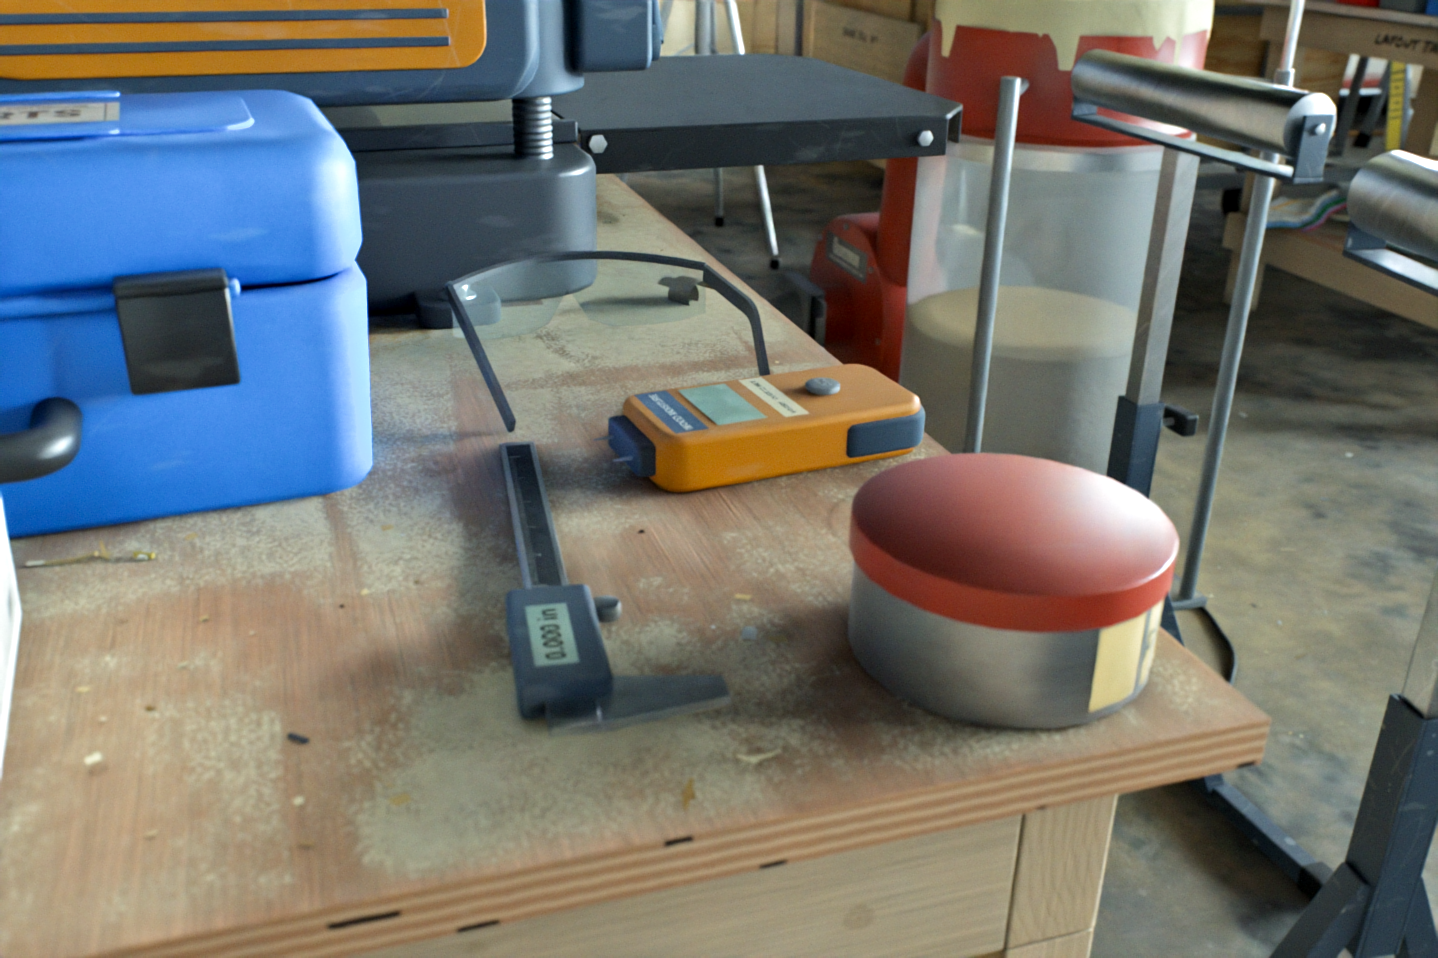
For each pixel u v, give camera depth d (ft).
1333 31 10.233
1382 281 10.050
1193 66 5.402
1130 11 5.139
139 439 1.723
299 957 1.143
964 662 1.365
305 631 1.538
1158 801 5.452
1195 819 5.351
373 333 2.518
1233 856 5.152
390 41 2.279
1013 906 1.555
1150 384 4.442
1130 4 5.129
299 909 1.129
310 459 1.823
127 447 1.721
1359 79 13.122
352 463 1.859
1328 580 7.216
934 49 5.656
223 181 1.633
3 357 1.617
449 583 1.648
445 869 1.176
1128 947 4.701
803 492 1.911
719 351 2.467
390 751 1.333
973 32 5.369
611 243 3.164
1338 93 13.259
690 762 1.325
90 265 1.612
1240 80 3.865
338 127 2.854
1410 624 6.802
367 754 1.328
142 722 1.369
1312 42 10.449
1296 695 6.185
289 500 1.852
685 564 1.705
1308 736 5.889
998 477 1.555
